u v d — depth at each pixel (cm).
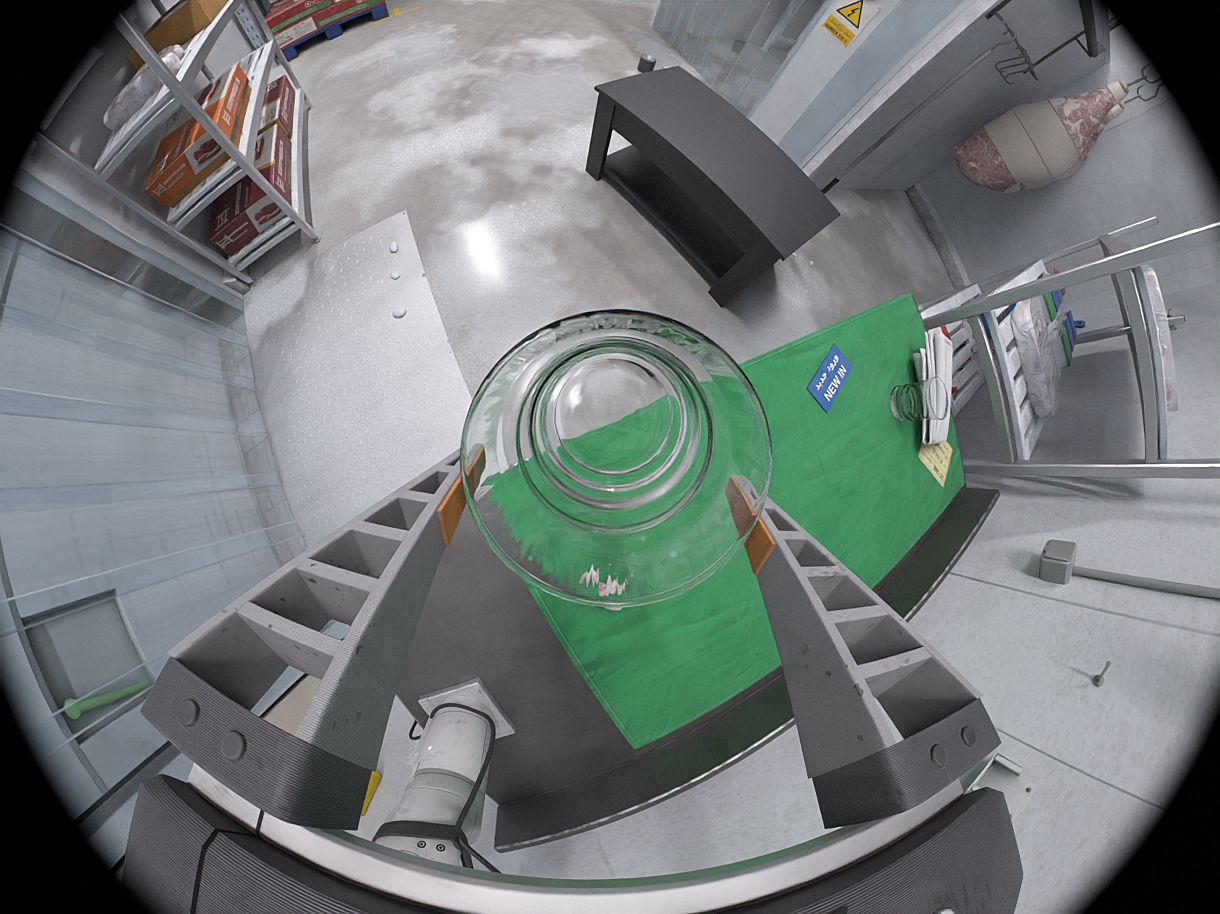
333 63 104.6
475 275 127.9
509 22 130.1
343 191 114.4
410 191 121.7
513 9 130.5
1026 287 36.2
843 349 53.6
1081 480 38.1
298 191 92.9
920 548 57.1
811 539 8.4
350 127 112.8
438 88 122.6
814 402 51.8
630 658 45.1
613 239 139.2
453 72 123.9
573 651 43.6
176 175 35.5
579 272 136.0
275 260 107.5
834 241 165.2
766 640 49.3
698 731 45.7
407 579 5.8
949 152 124.6
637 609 45.5
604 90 88.6
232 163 50.6
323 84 105.0
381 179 118.5
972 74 47.3
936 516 59.0
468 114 126.5
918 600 45.7
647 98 91.7
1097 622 16.7
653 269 142.1
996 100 58.5
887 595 52.0
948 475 60.2
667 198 137.0
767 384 50.0
